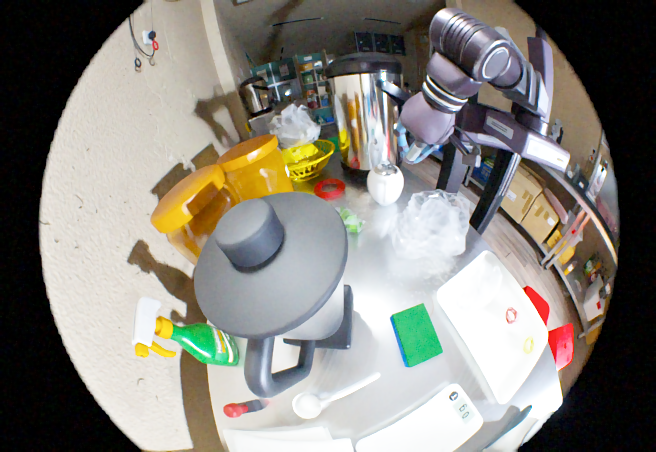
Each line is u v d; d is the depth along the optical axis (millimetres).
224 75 964
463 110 398
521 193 856
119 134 174
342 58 318
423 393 167
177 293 354
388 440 110
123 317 143
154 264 300
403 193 510
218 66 876
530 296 398
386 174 396
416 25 1876
